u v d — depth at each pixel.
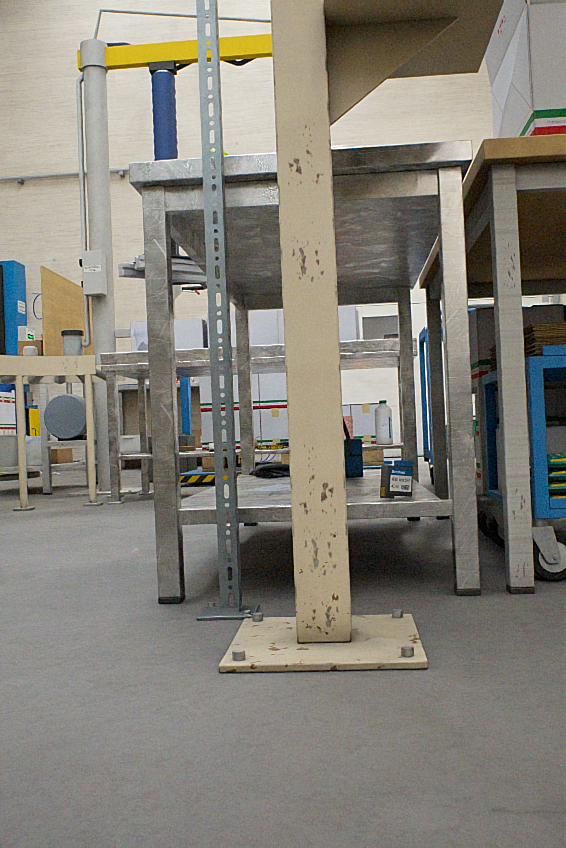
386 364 4.449
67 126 9.426
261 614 1.349
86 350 5.859
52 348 5.176
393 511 1.557
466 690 0.985
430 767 0.765
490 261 2.460
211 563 2.062
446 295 1.542
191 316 9.299
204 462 5.438
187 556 2.201
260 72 9.255
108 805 0.712
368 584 1.693
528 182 1.541
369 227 1.987
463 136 9.074
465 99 9.075
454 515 1.538
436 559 1.975
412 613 1.410
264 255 2.251
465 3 1.175
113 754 0.829
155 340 1.584
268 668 1.095
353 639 1.204
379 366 4.570
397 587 1.648
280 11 1.199
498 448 2.082
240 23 9.277
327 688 1.017
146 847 0.635
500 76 1.789
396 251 2.269
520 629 1.266
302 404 1.193
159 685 1.057
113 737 0.877
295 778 0.754
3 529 3.098
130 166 1.562
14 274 8.975
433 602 1.491
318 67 1.195
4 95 9.487
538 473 1.602
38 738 0.882
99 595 1.694
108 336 4.983
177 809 0.700
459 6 1.183
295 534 1.193
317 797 0.712
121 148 9.375
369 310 9.064
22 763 0.814
